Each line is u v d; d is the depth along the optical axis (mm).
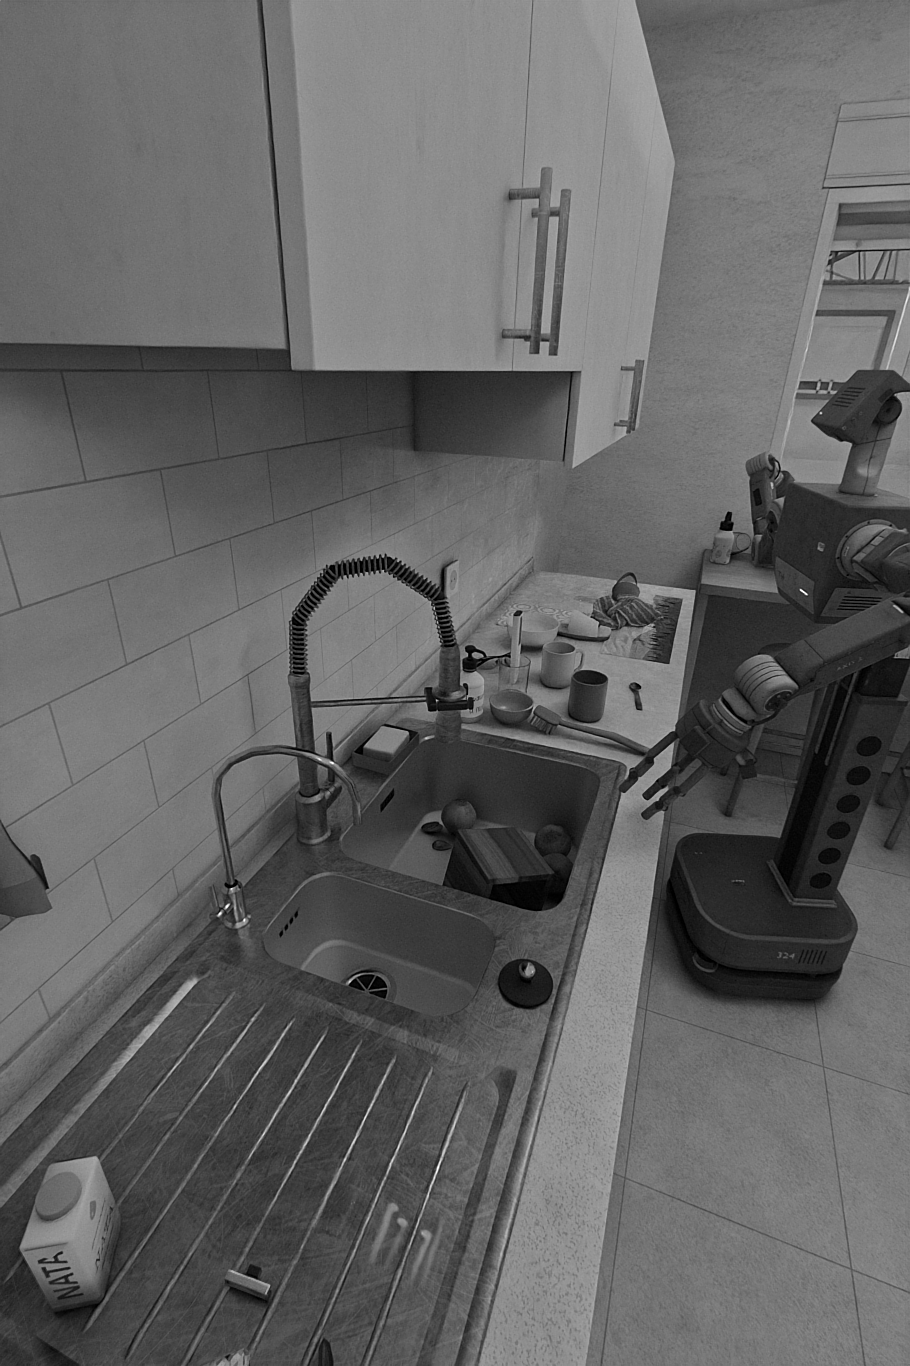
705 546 2814
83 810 711
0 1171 627
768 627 2859
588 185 976
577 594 2267
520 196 670
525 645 1785
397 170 461
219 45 353
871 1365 1177
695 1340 1202
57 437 607
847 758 1628
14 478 576
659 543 2876
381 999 806
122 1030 760
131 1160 644
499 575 2111
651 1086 1625
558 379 1188
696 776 1032
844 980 1923
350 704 979
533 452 1256
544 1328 536
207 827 920
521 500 2202
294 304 398
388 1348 526
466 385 1249
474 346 659
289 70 348
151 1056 740
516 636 1575
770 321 2411
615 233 1232
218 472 815
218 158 377
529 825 1389
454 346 611
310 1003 803
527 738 1383
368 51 404
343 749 1260
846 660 943
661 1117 1558
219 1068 729
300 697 951
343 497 1109
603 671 1698
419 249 513
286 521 967
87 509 650
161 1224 597
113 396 655
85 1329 531
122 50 372
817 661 937
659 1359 1177
